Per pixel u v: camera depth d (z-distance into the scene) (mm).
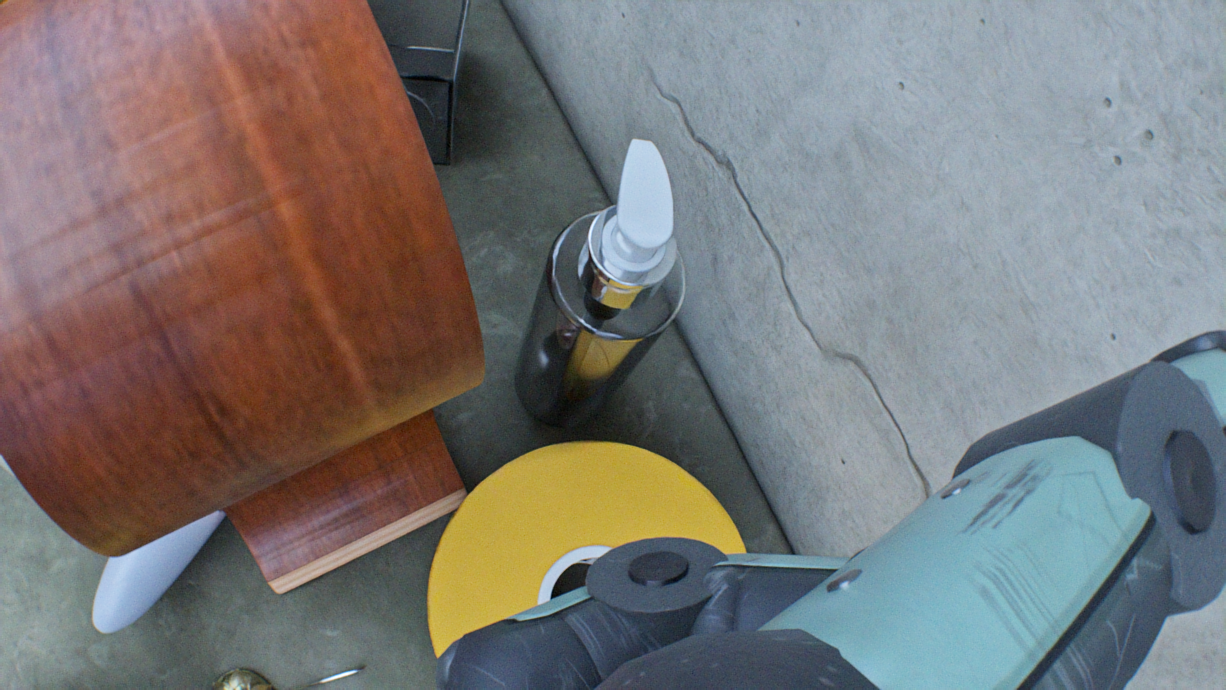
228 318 133
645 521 332
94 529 139
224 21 130
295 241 135
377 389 160
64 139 118
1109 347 174
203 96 127
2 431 117
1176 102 132
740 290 345
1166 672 180
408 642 337
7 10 129
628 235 227
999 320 210
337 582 339
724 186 323
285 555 324
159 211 124
